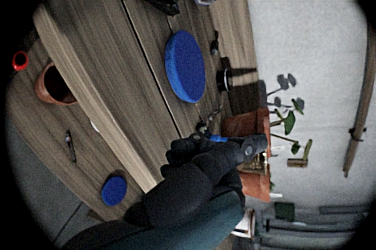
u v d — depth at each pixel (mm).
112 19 203
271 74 656
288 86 662
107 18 196
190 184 91
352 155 685
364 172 775
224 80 575
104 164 807
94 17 179
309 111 693
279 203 1123
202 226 84
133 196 961
